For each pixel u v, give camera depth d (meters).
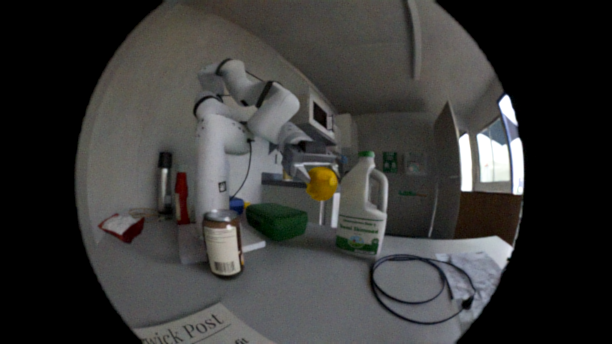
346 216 0.289
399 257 0.228
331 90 1.776
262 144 1.047
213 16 0.369
